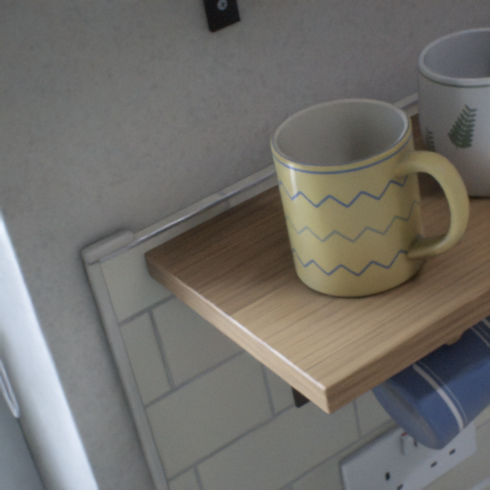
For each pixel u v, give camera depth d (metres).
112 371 0.816
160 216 0.790
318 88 0.826
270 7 0.776
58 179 0.734
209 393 0.864
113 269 0.773
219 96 0.780
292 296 0.707
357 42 0.830
